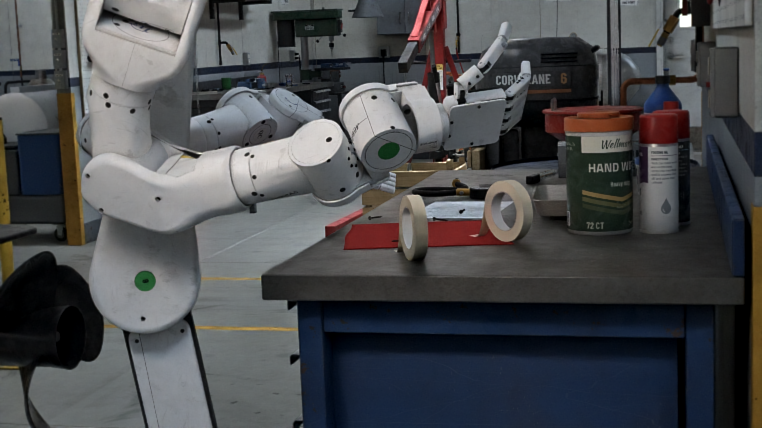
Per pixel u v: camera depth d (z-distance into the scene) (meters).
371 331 1.873
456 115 1.629
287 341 5.228
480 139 1.677
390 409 1.937
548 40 4.210
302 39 11.844
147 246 1.750
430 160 12.965
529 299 1.758
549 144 4.319
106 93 1.606
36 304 2.181
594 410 1.862
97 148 1.644
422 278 1.791
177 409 1.842
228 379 4.663
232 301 6.105
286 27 11.820
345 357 1.942
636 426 1.850
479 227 2.217
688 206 2.165
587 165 2.066
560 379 1.867
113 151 1.639
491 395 1.897
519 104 1.697
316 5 13.186
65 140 8.007
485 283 1.770
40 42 13.992
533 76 4.186
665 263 1.808
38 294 2.179
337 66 11.773
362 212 7.772
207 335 5.397
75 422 4.193
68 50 7.926
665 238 2.029
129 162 1.628
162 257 1.755
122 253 1.745
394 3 12.652
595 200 2.069
